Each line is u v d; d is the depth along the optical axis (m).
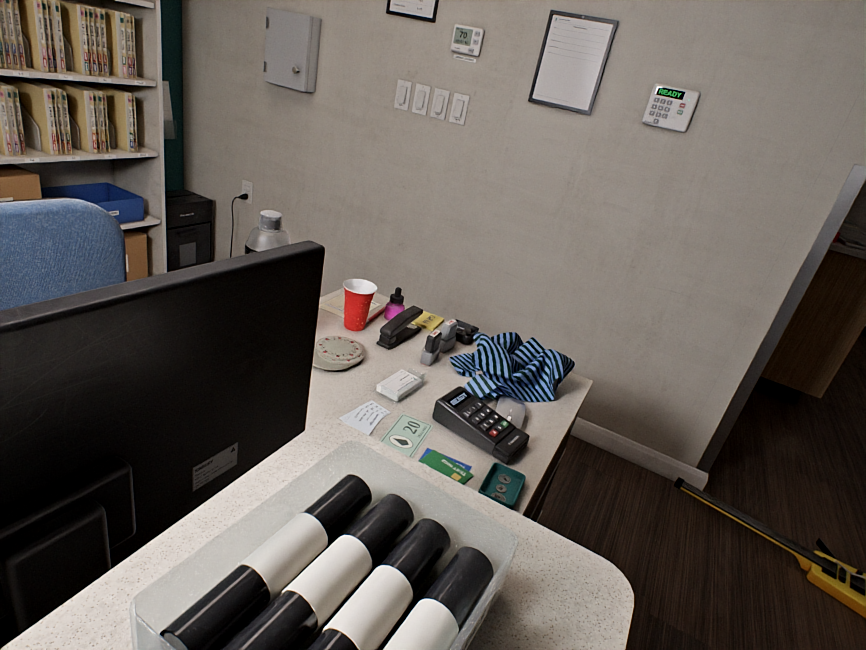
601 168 1.988
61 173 2.425
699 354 2.030
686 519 2.022
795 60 1.637
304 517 0.305
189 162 2.958
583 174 2.024
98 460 0.386
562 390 1.218
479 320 2.423
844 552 2.030
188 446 0.460
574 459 2.218
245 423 0.515
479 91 2.108
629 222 2.001
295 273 0.495
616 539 1.858
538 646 0.294
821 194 1.709
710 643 1.560
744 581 1.800
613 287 2.102
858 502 2.341
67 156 2.107
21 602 0.332
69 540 0.345
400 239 2.484
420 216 2.399
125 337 0.367
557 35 1.911
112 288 0.362
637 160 1.924
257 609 0.264
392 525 0.317
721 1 1.676
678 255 1.958
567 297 2.200
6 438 0.323
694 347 2.031
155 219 2.567
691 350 2.039
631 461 2.280
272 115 2.602
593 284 2.134
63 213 0.893
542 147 2.062
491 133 2.137
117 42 2.153
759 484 2.317
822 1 1.569
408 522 0.329
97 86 2.307
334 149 2.499
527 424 1.069
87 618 0.261
